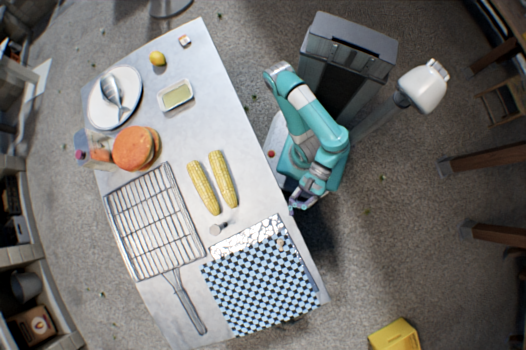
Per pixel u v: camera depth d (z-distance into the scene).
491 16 1.406
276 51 1.540
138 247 0.706
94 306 1.387
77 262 1.419
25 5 1.296
